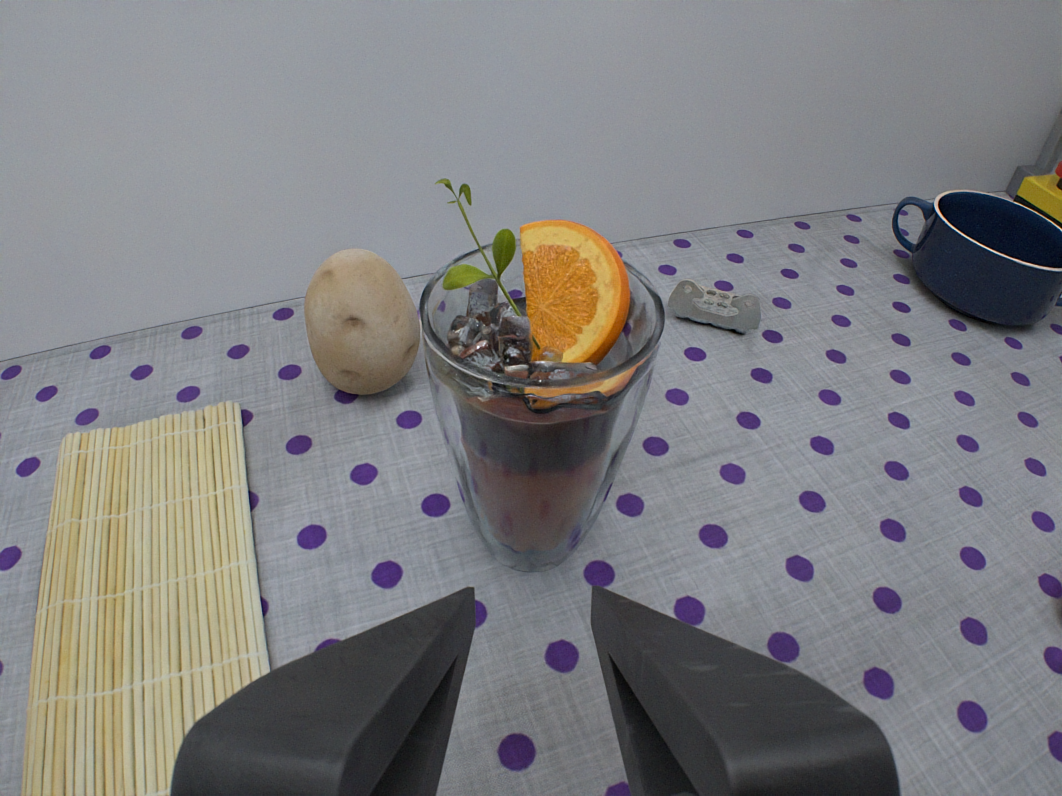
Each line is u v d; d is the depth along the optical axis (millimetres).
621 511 350
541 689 278
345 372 374
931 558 331
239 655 272
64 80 323
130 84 340
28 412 386
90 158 358
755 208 582
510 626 300
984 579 321
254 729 66
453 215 481
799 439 393
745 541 338
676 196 541
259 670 268
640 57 442
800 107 519
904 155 600
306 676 82
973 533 343
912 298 514
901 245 534
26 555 310
